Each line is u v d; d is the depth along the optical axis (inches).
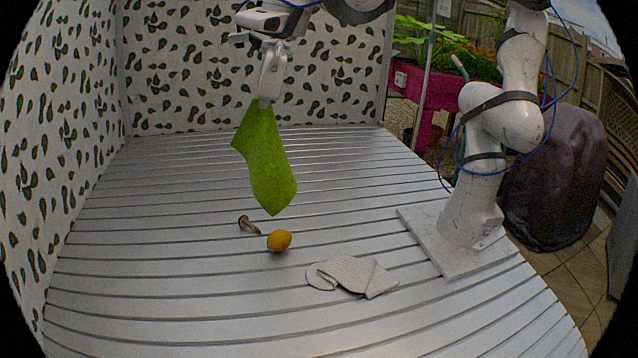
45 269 16.20
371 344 17.81
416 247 26.87
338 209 31.76
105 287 18.66
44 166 18.81
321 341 17.90
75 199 25.58
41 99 17.22
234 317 19.35
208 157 40.75
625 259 35.26
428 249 25.75
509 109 18.71
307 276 22.99
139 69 40.51
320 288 22.01
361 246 26.79
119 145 41.17
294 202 32.39
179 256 23.60
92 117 30.77
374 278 22.86
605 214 83.09
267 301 20.65
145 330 16.35
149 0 35.13
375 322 19.44
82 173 27.92
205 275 22.45
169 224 27.16
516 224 72.96
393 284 22.13
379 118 56.45
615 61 56.42
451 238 26.53
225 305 19.83
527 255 66.34
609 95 83.70
